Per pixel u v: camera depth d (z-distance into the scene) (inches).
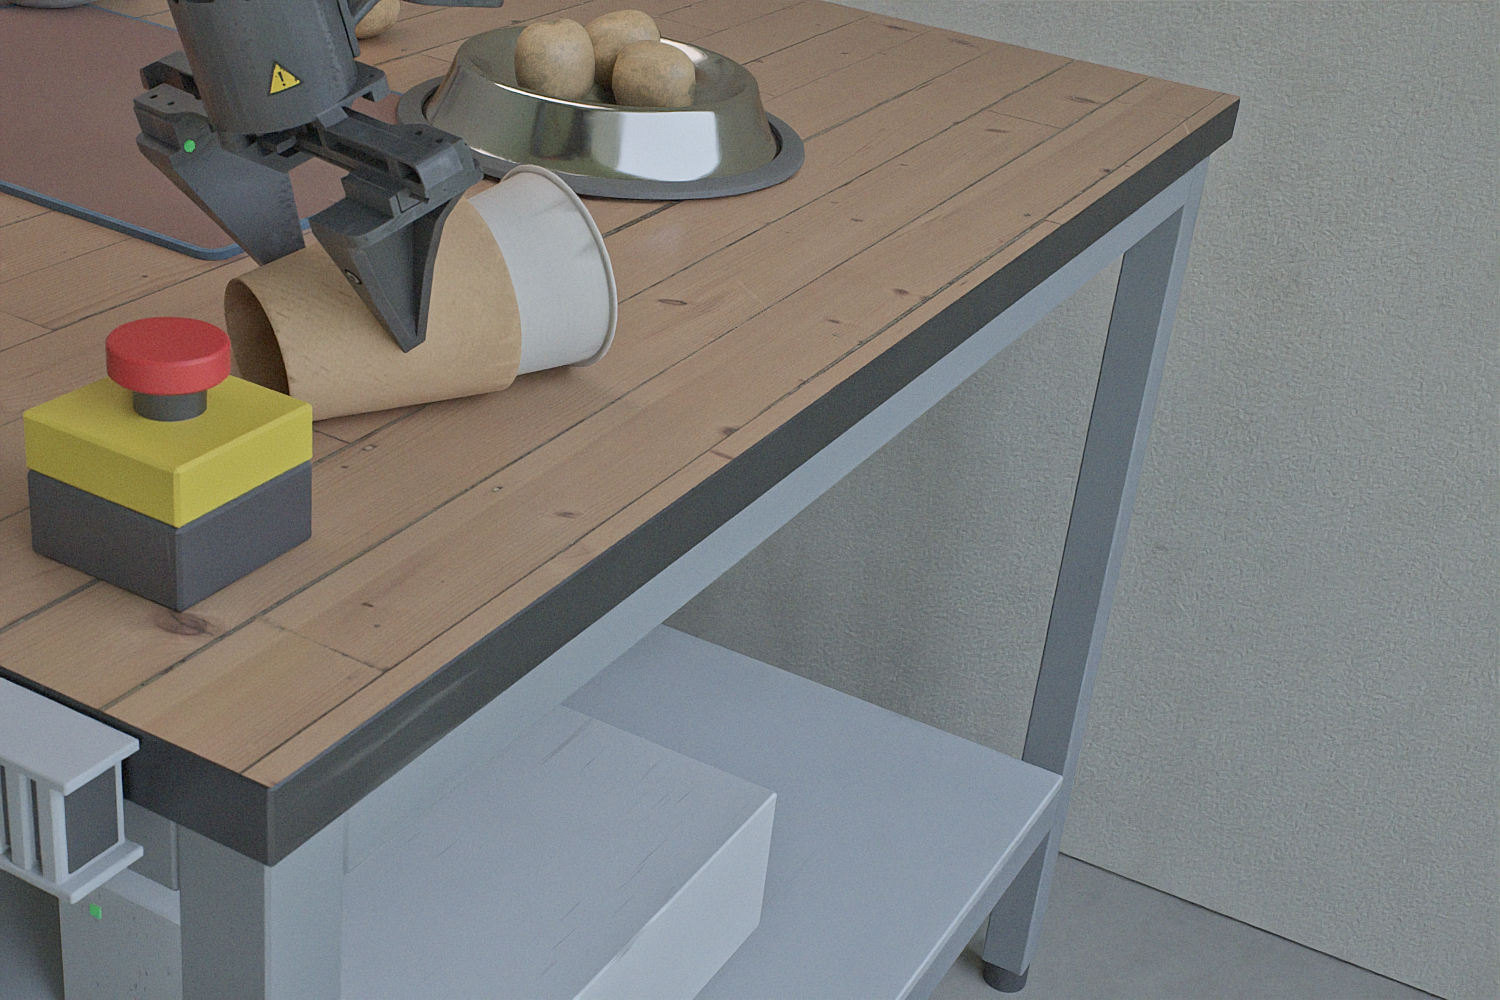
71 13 50.18
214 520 26.25
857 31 57.52
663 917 49.24
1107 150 49.47
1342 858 70.30
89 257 36.72
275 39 27.61
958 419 70.89
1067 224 44.41
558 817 51.93
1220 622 69.09
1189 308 65.40
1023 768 64.21
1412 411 63.26
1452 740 66.75
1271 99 61.69
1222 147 62.94
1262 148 62.38
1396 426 63.68
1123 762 73.00
